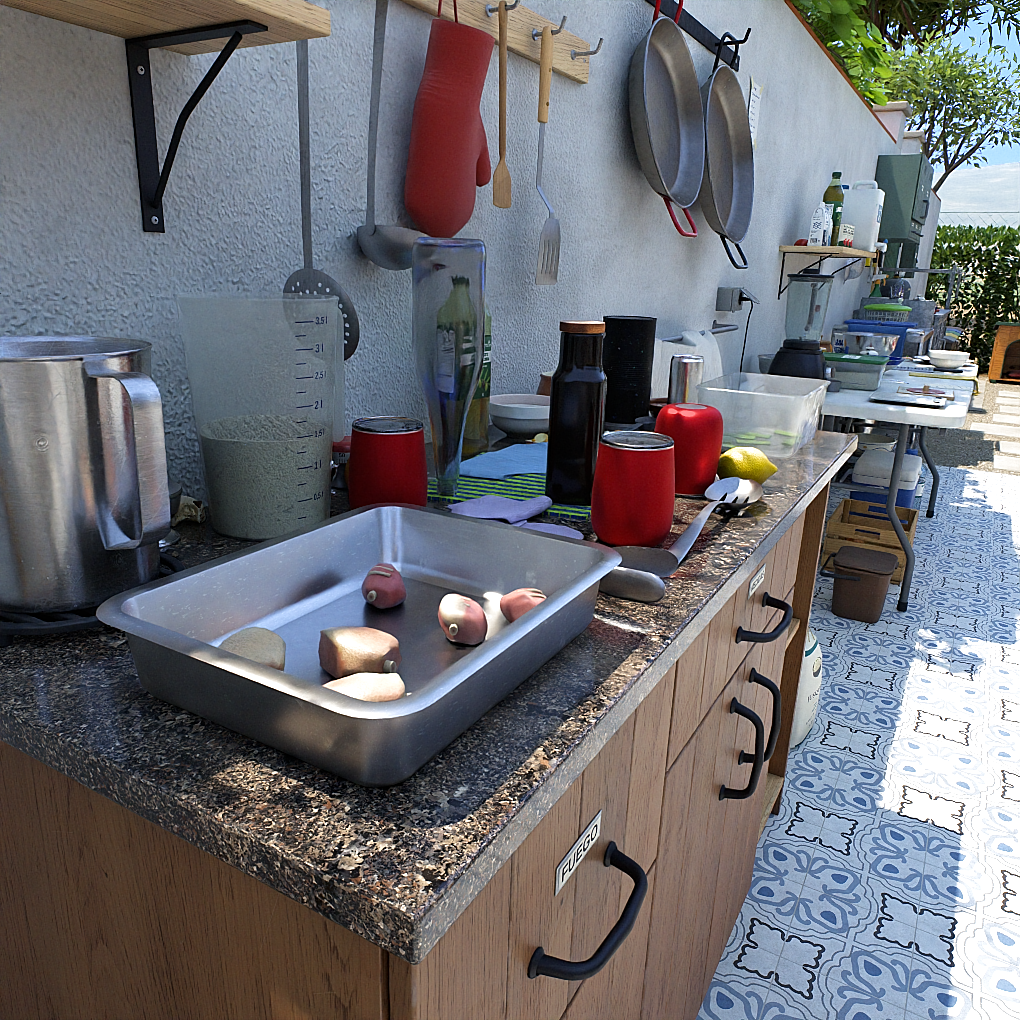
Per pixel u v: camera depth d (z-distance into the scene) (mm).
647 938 839
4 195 722
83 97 766
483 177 1253
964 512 4112
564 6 1487
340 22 1026
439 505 1005
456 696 488
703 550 875
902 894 1561
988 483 4710
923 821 1772
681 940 995
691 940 1052
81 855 559
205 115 882
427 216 1165
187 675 511
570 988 643
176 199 870
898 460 2756
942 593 3052
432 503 1013
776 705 1075
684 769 849
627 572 732
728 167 2369
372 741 442
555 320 1674
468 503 969
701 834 987
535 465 1191
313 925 440
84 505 615
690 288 2371
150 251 854
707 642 843
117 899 548
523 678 572
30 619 622
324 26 747
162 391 897
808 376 2692
